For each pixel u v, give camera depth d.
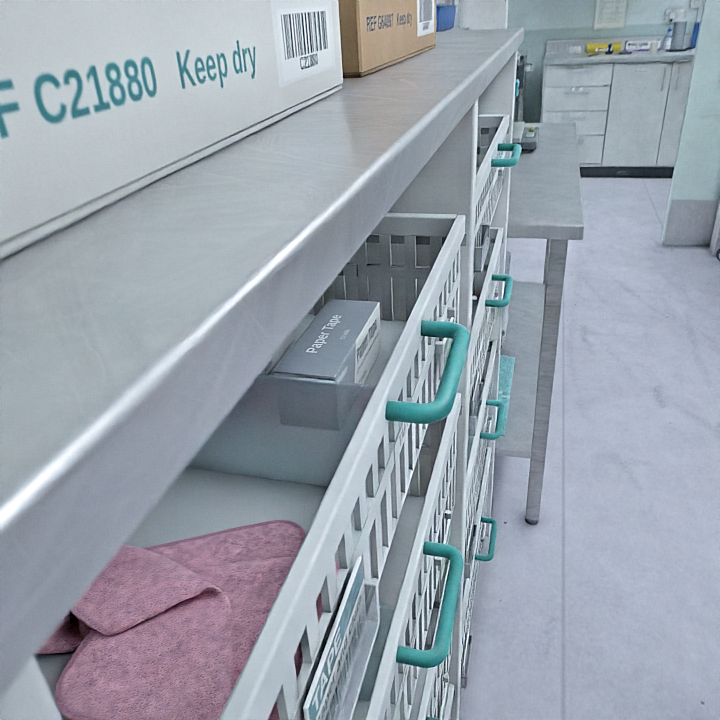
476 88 0.540
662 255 3.650
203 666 0.347
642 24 5.100
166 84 0.243
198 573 0.413
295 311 0.177
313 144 0.294
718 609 1.574
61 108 0.190
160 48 0.238
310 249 0.184
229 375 0.141
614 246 3.819
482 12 3.324
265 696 0.223
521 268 3.595
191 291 0.146
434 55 0.714
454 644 1.012
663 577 1.668
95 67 0.203
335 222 0.204
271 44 0.339
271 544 0.442
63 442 0.097
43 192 0.185
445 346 0.578
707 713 1.352
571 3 5.160
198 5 0.263
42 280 0.158
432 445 0.815
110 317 0.136
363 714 0.603
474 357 0.962
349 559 0.337
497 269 1.321
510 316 2.511
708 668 1.441
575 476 2.033
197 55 0.265
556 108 5.013
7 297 0.149
